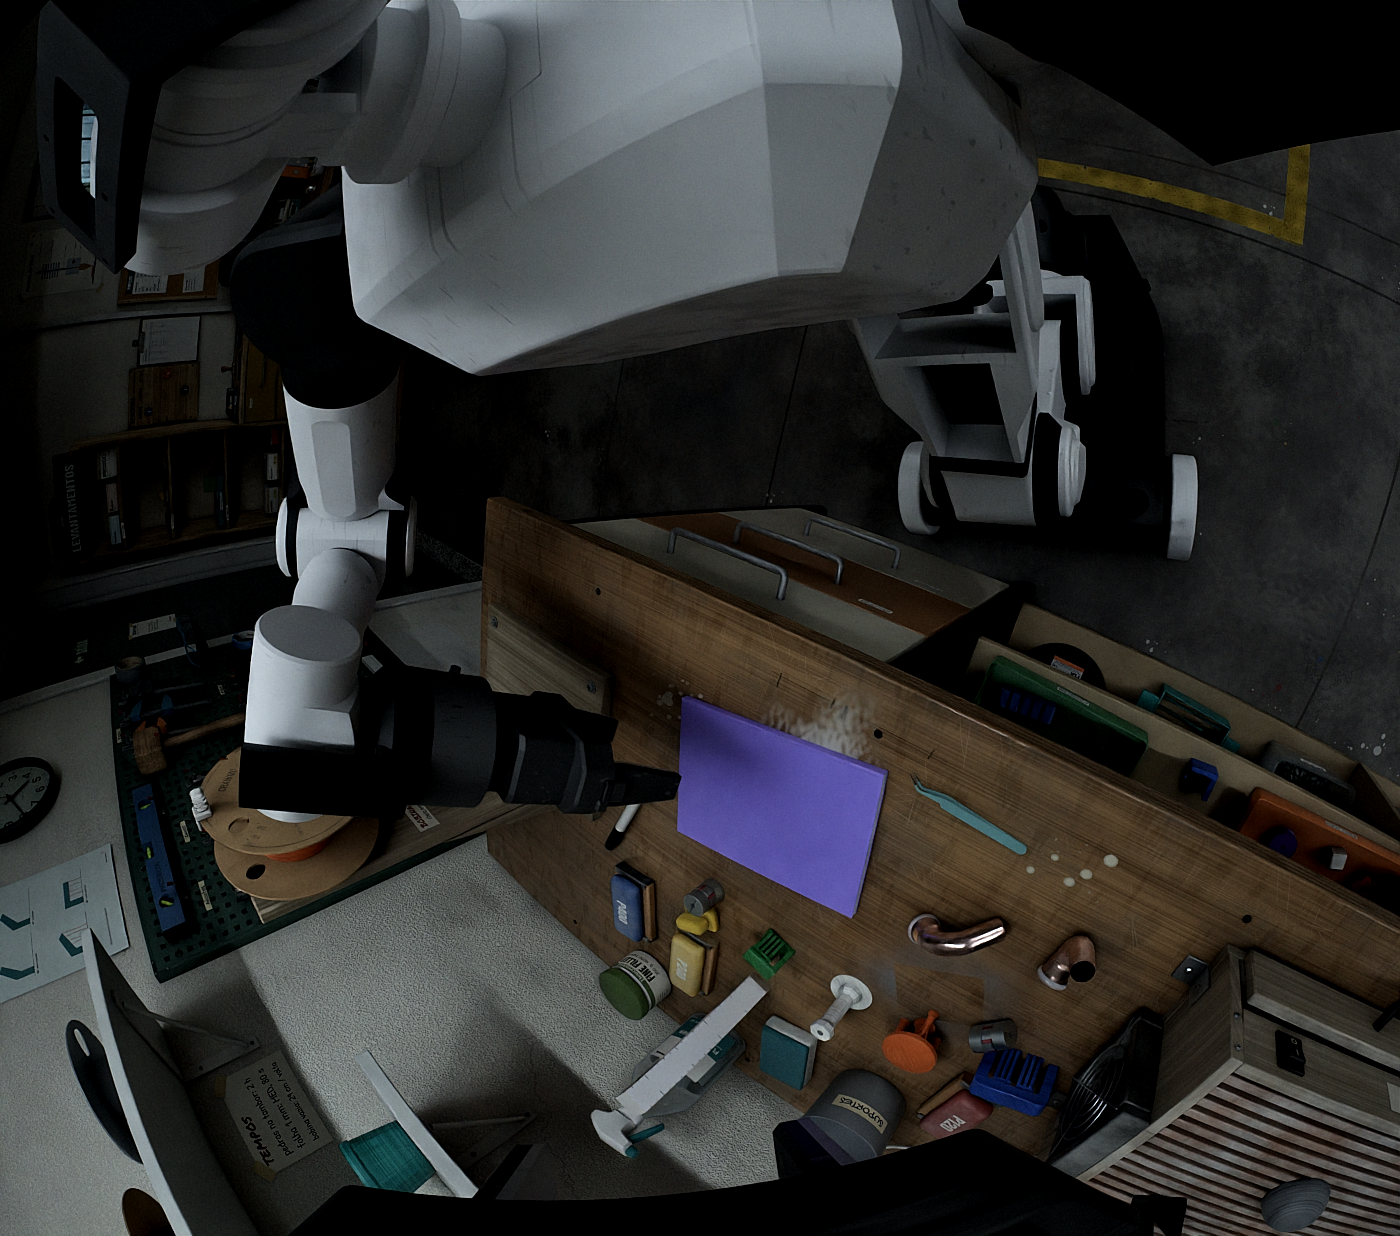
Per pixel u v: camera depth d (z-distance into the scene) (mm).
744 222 123
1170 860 386
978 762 466
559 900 923
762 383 1480
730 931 691
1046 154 919
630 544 795
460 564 2545
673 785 428
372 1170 394
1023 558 1228
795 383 1428
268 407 1952
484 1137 587
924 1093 582
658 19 81
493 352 204
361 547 445
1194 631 1045
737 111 91
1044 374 763
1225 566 978
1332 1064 241
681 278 148
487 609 828
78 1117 285
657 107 94
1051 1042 475
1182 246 837
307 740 268
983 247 167
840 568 819
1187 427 955
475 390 2217
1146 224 863
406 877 957
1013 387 471
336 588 377
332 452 354
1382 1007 274
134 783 828
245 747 230
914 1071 520
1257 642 967
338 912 833
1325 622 868
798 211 118
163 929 595
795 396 1438
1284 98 59
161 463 1785
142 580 1686
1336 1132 211
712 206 120
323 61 56
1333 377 737
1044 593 1219
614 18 84
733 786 611
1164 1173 296
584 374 1834
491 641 807
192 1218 216
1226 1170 264
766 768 580
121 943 555
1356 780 743
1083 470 682
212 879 748
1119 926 419
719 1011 625
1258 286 773
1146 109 88
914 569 1031
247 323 227
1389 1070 237
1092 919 433
